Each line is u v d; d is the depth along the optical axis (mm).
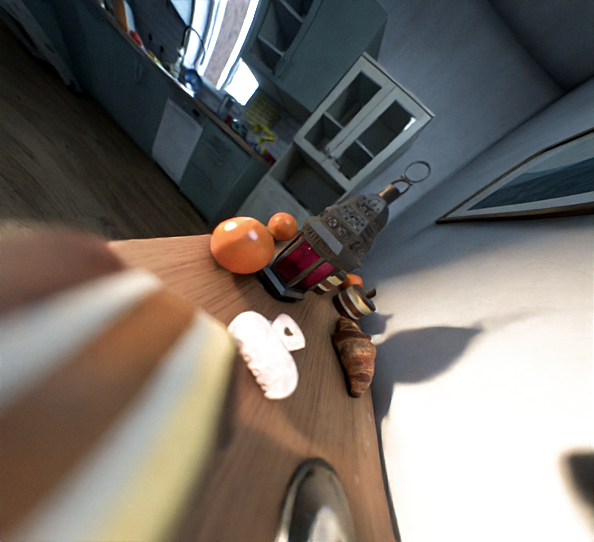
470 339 193
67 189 710
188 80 1218
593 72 718
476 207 448
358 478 112
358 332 221
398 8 860
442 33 834
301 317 228
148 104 1179
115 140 1272
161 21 1384
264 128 1245
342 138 966
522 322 160
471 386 151
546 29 723
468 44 816
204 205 1341
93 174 884
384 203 148
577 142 345
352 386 183
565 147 358
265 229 156
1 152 617
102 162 999
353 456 124
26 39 1191
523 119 835
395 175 1229
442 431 138
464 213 479
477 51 813
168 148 1268
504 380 135
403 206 1289
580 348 120
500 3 753
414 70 928
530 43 756
